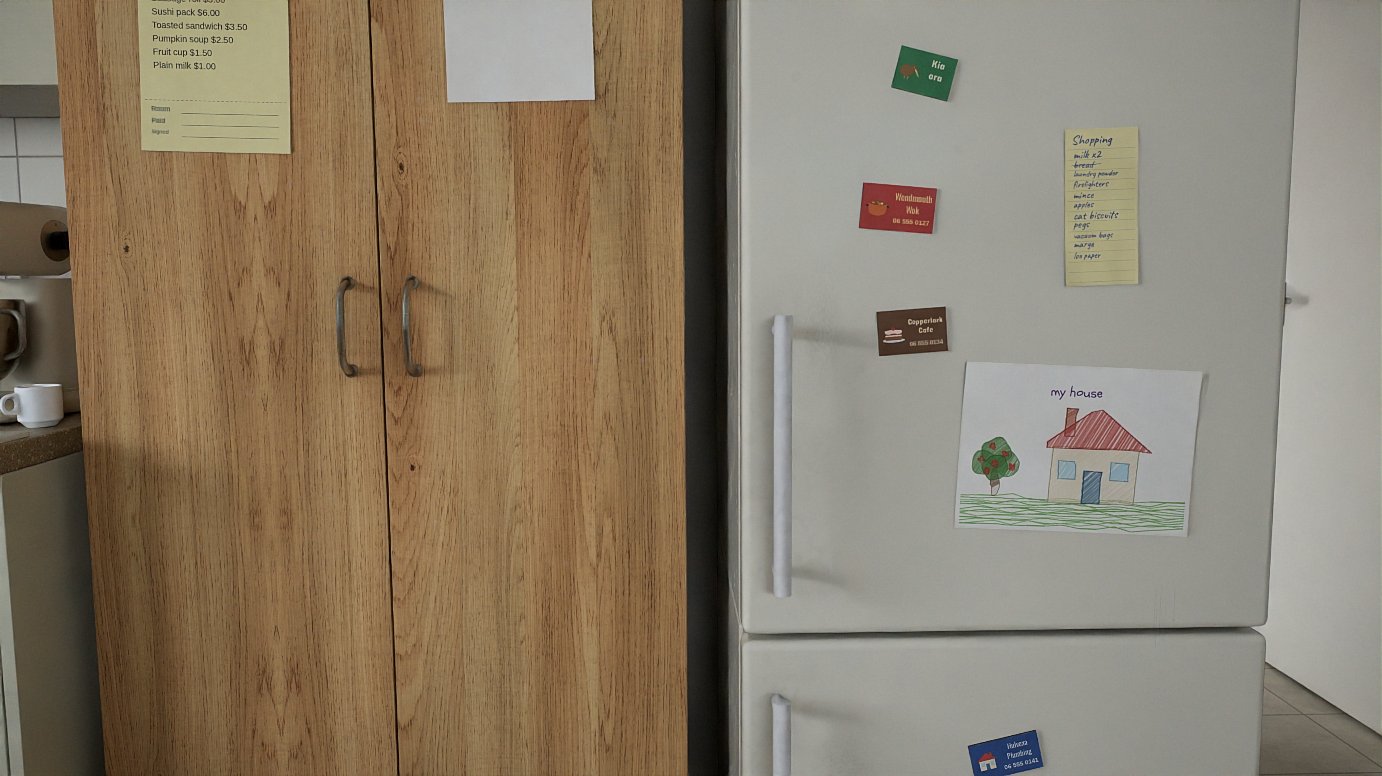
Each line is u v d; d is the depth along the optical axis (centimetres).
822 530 127.8
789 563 122.2
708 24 189.1
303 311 148.2
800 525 127.7
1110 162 123.7
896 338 125.1
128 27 143.6
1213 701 131.3
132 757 154.5
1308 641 272.3
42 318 170.8
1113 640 130.4
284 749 155.0
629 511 152.4
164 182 145.9
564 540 152.6
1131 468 127.7
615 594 153.7
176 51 143.9
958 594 129.1
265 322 148.3
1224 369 126.9
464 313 148.8
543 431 150.9
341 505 151.3
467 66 144.9
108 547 151.1
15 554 139.6
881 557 128.3
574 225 147.9
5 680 139.6
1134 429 127.2
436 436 150.6
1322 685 266.6
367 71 145.0
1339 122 257.9
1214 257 125.4
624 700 155.4
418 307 148.6
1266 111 123.7
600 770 156.5
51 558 147.7
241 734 154.6
